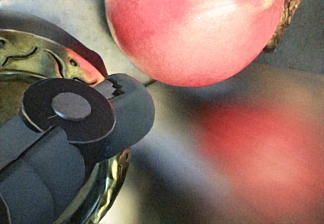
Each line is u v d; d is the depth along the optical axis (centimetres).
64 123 5.2
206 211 10.9
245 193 10.5
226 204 10.6
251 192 10.4
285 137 11.8
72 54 9.2
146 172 14.4
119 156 10.1
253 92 15.8
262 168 11.0
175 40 12.3
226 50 12.7
